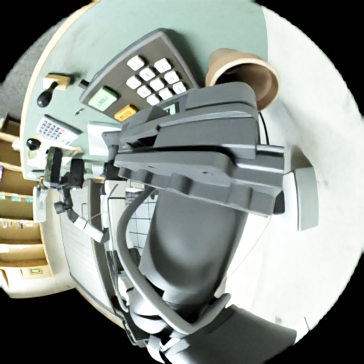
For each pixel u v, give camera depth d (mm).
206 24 58
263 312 167
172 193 55
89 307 815
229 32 64
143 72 114
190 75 134
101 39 63
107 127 290
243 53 65
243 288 366
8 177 525
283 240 206
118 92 150
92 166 581
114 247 263
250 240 403
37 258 751
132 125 52
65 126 234
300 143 123
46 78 68
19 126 591
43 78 68
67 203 499
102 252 946
